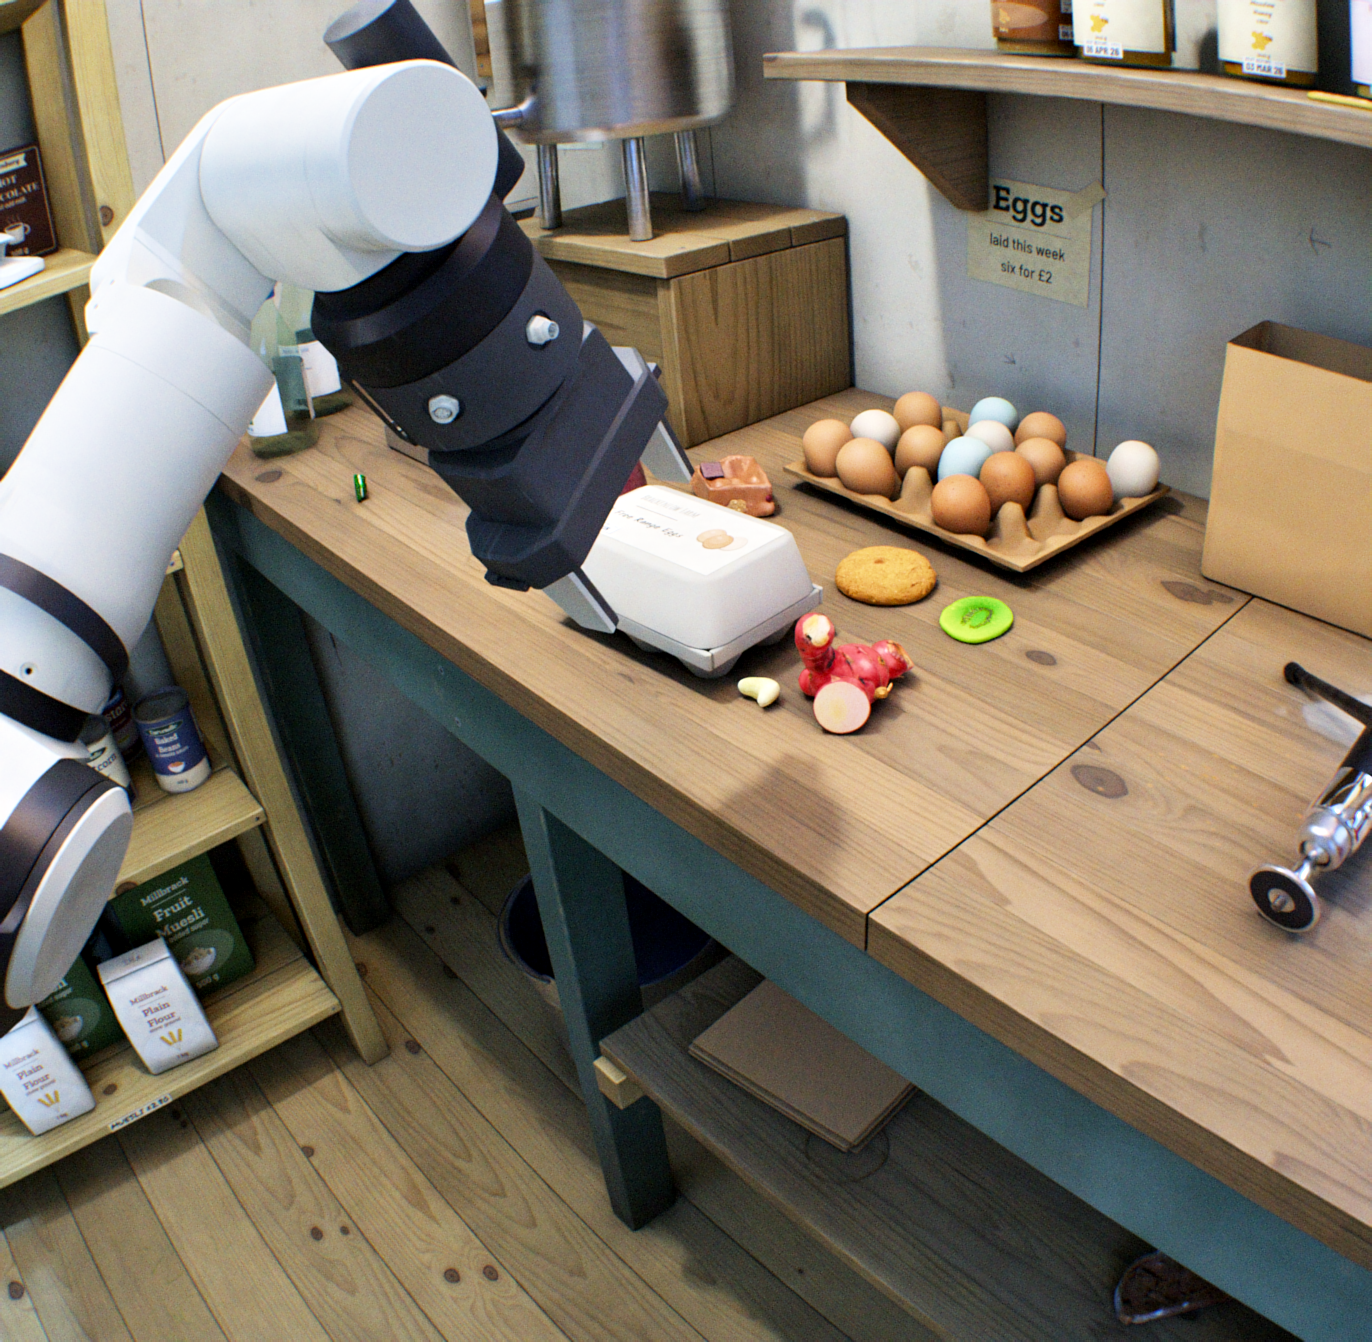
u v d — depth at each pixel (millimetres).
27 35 1016
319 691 1600
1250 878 497
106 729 1274
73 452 321
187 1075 1368
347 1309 1218
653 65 919
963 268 1000
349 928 1819
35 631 313
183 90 1213
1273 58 602
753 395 1085
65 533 317
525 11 902
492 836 2000
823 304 1100
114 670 337
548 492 478
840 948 584
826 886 564
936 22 891
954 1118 917
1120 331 899
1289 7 579
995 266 970
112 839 314
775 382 1098
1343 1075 416
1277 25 588
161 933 1412
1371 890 507
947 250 1005
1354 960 470
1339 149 669
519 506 477
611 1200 1318
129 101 1174
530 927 1534
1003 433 905
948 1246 808
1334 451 662
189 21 1176
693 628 696
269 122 344
